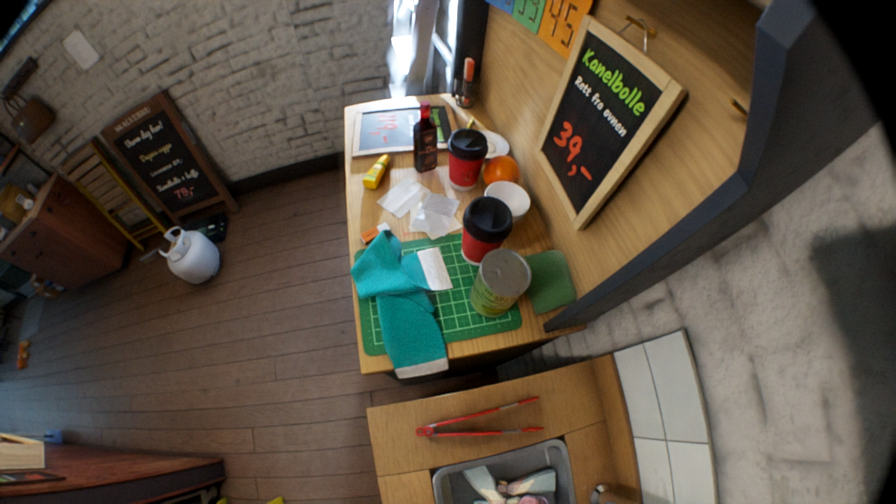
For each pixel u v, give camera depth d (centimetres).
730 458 18.4
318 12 82.5
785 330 13.0
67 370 130.2
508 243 54.3
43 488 26.8
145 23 52.5
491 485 41.5
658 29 15.4
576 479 39.2
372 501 113.5
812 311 10.2
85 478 45.2
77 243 109.5
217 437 121.8
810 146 5.4
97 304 150.6
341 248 158.0
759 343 16.0
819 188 7.6
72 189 100.0
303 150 160.0
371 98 135.8
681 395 26.0
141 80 75.2
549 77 37.9
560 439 43.7
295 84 115.3
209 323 143.8
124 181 114.5
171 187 134.9
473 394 44.8
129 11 43.3
